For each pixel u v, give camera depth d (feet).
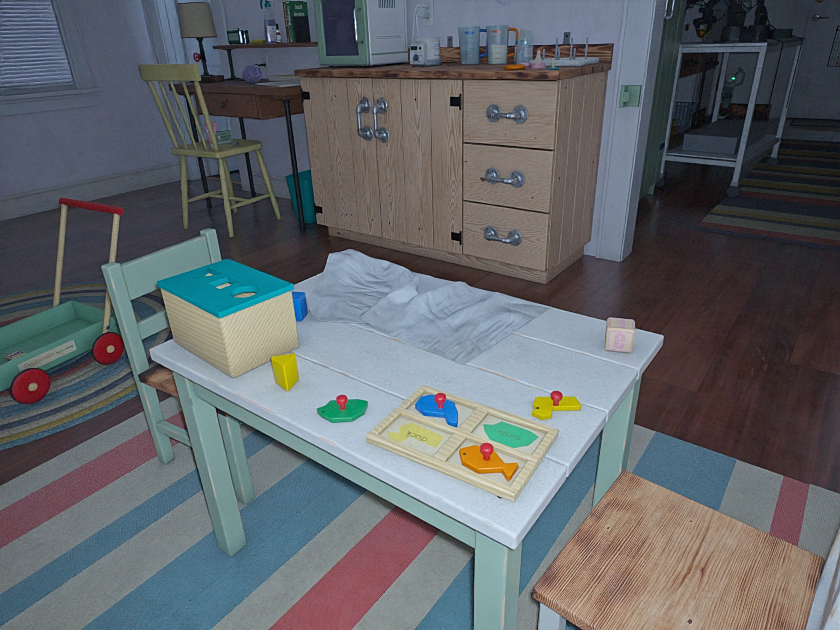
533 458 2.198
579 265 8.320
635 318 6.750
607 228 8.304
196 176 14.435
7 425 5.243
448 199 7.946
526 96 6.715
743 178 12.564
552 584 2.529
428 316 3.413
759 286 7.443
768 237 9.086
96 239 10.250
